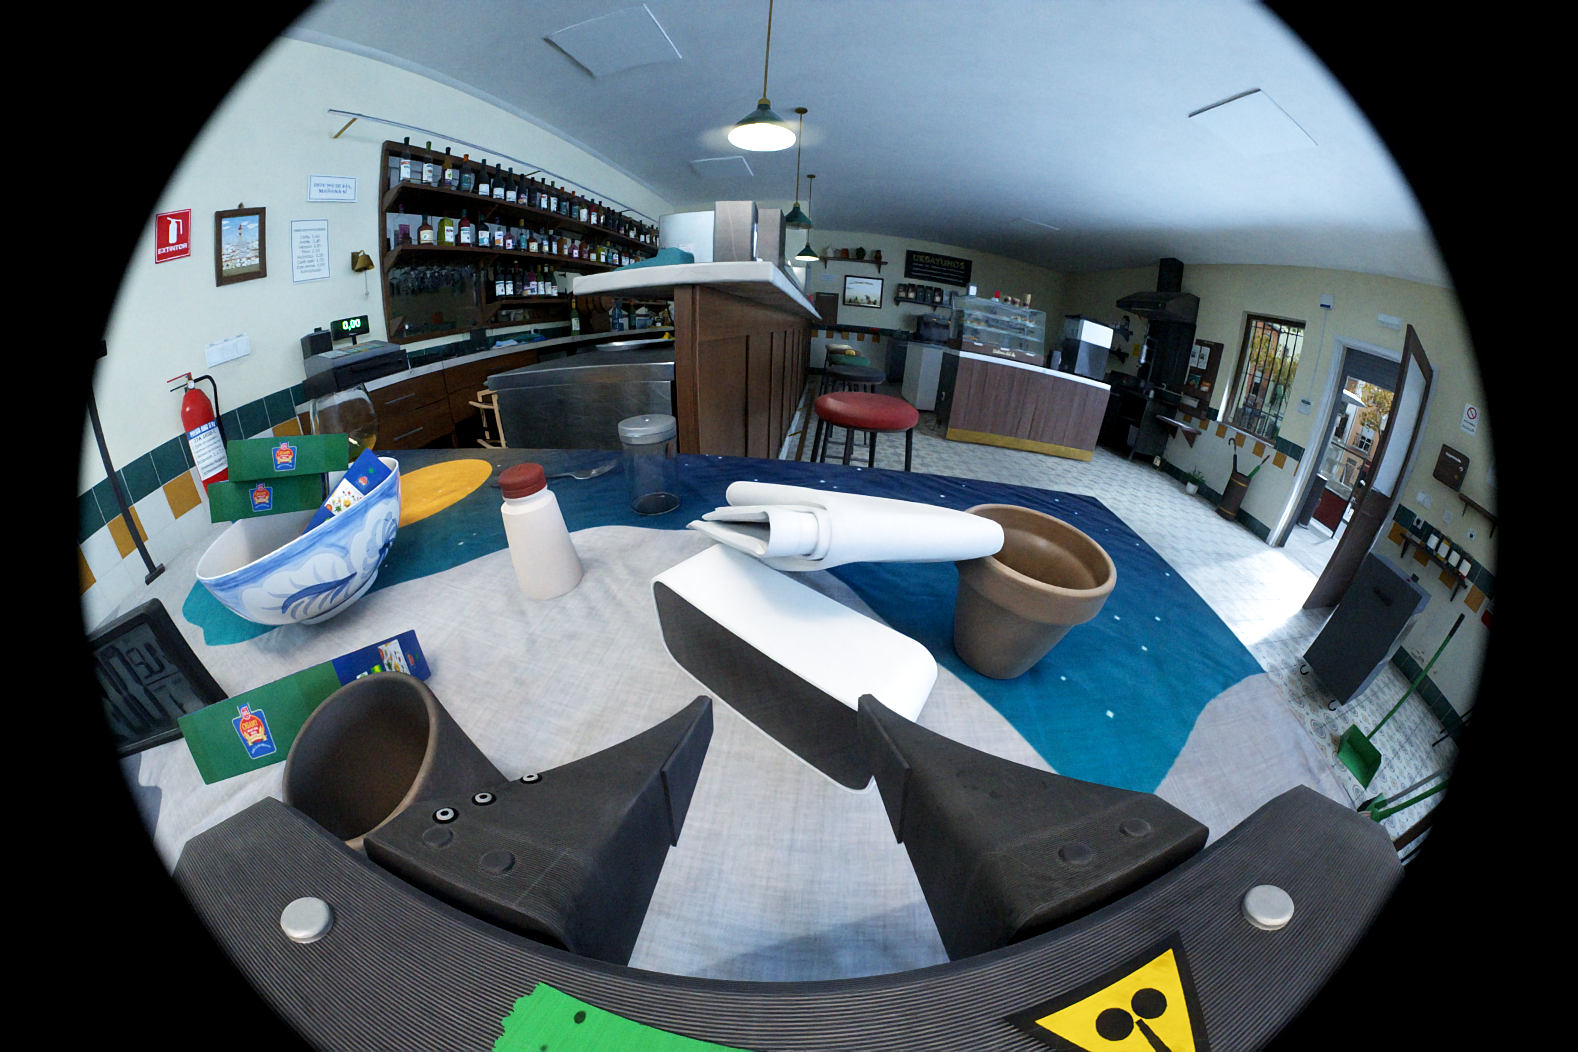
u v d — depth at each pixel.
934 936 0.105
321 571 0.179
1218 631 0.258
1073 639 0.271
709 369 0.850
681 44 1.132
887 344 6.813
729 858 0.141
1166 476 3.537
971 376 3.267
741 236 0.655
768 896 0.126
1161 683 0.217
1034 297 5.934
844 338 6.898
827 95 1.755
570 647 0.250
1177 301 2.780
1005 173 2.499
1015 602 0.187
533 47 0.838
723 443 1.063
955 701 0.226
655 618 0.285
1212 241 1.891
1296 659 0.920
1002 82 1.212
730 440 1.143
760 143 1.189
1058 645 0.266
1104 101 0.995
